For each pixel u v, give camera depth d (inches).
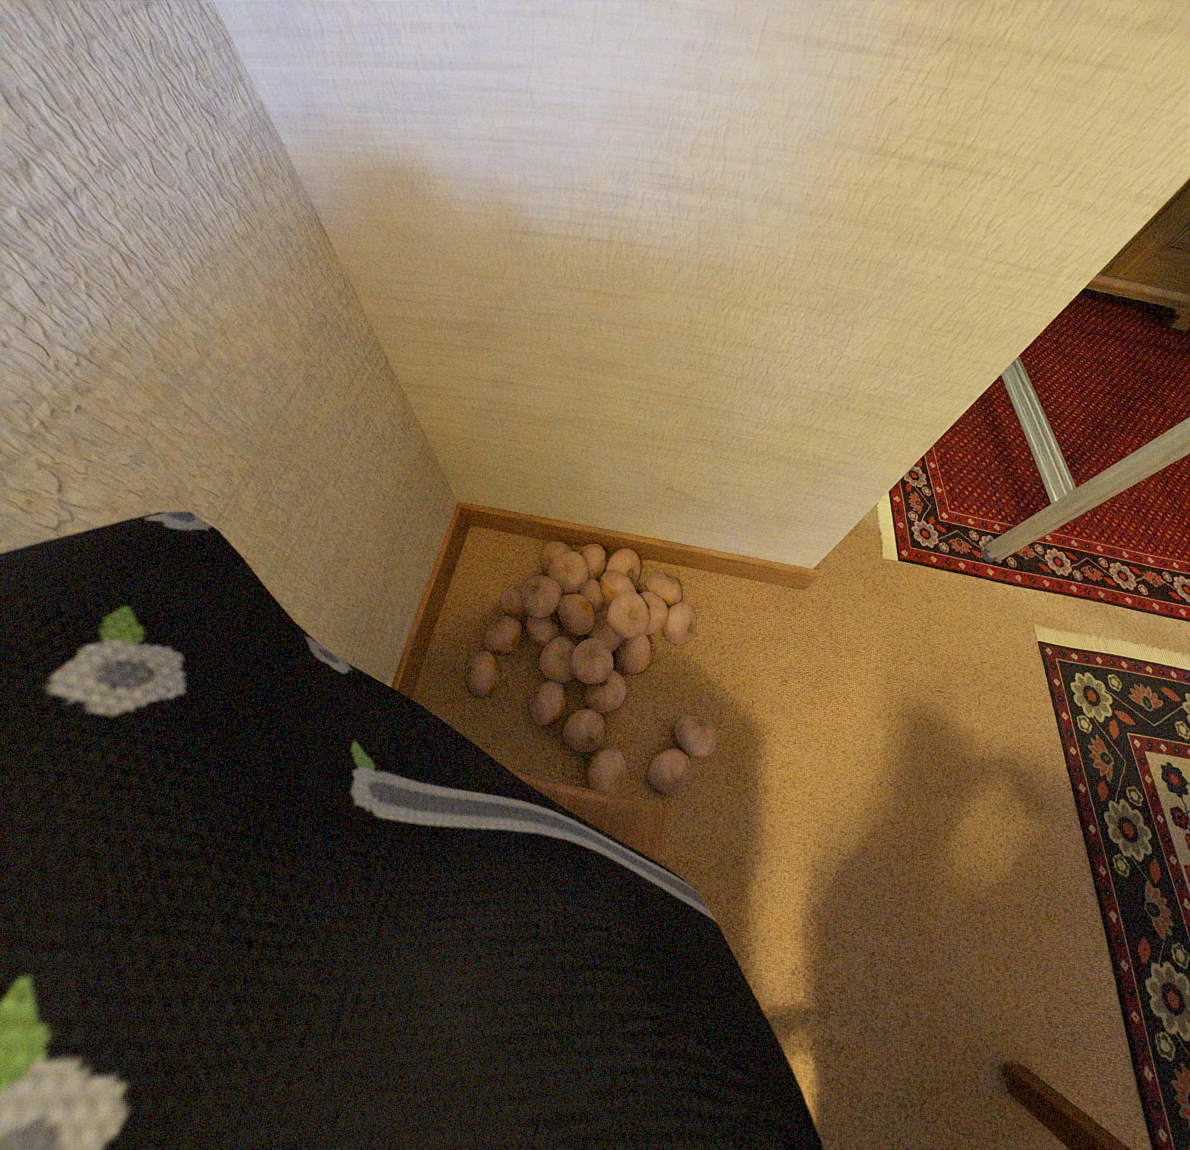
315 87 11.95
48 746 3.41
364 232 15.81
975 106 9.71
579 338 18.51
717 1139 3.94
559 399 21.96
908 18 8.77
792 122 10.84
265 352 14.44
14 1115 2.51
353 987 4.03
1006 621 32.74
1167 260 45.68
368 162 13.61
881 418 18.69
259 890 3.94
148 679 4.31
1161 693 30.09
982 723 29.23
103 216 9.27
